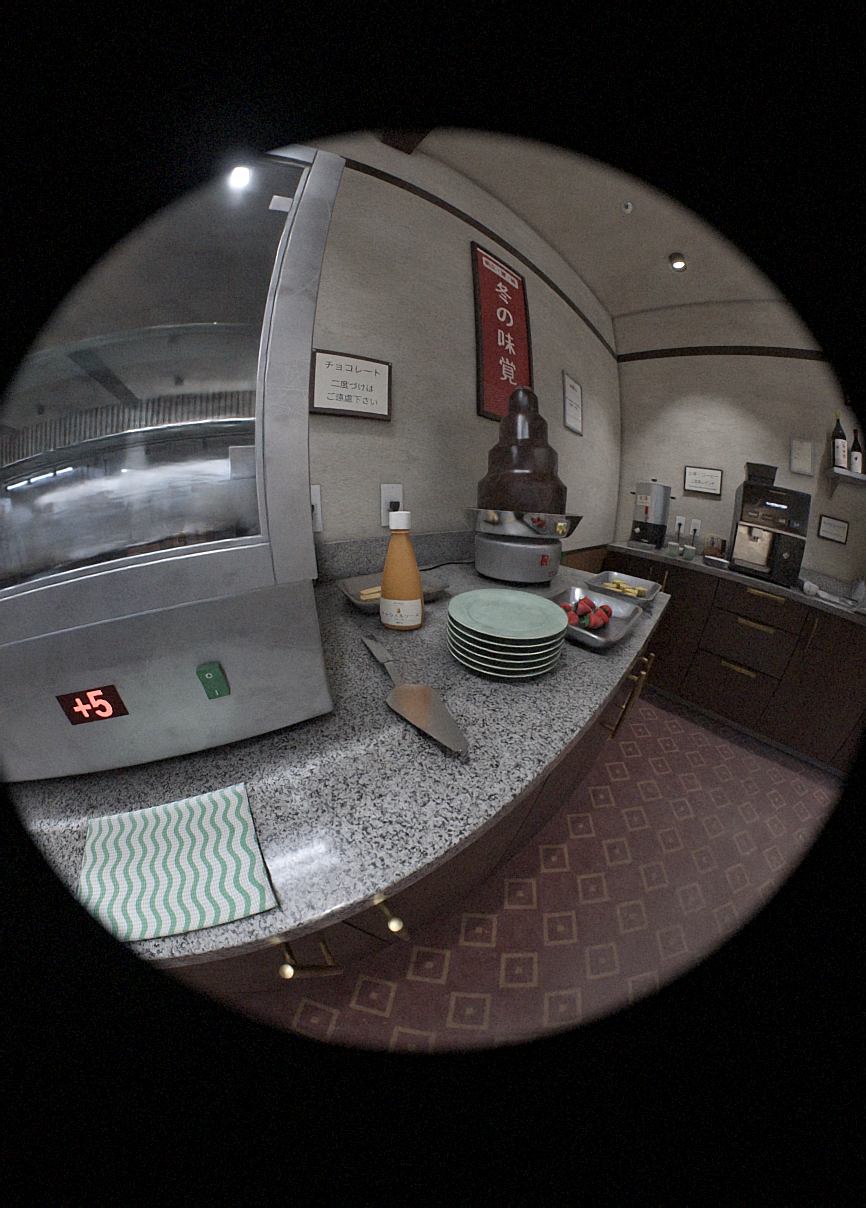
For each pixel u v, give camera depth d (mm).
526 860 619
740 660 850
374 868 112
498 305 722
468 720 241
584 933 330
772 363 508
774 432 698
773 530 675
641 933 260
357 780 176
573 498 1351
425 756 201
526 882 542
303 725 226
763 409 706
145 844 77
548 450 540
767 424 721
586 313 1085
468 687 289
